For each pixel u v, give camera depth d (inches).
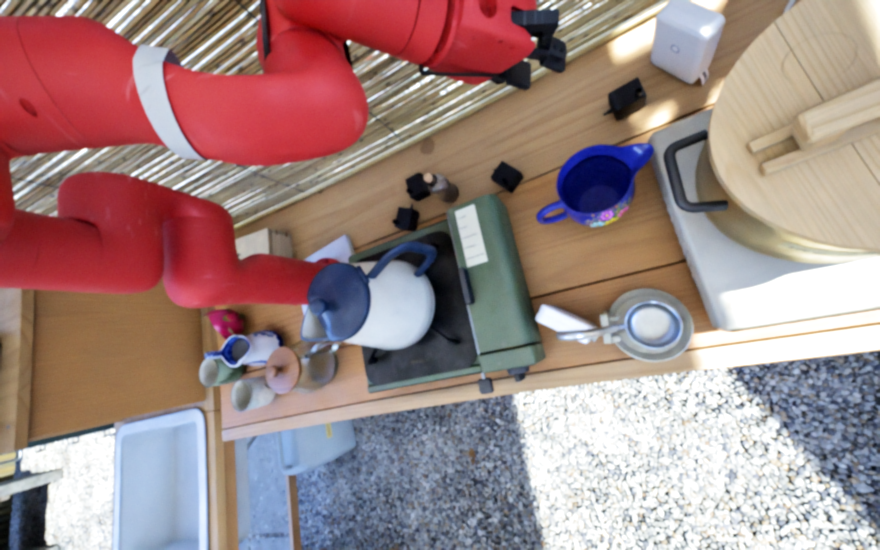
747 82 14.12
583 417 49.68
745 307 18.37
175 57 11.07
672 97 22.80
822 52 13.34
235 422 37.11
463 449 56.67
